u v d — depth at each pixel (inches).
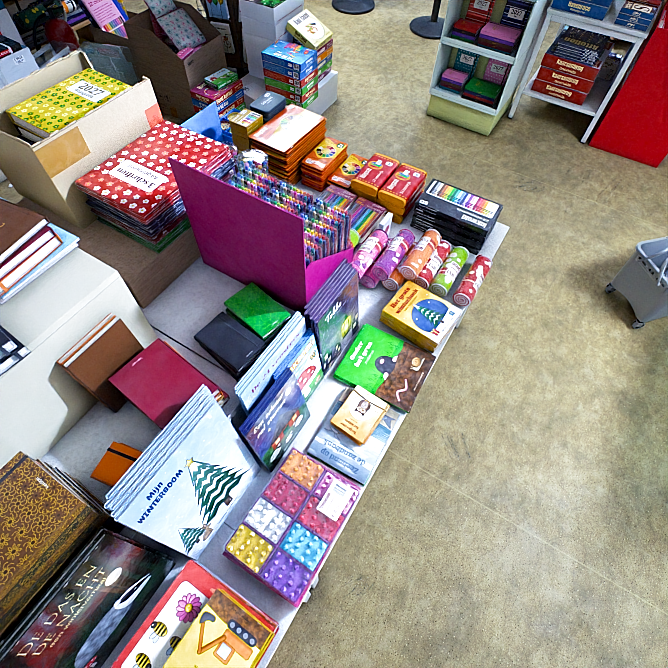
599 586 58.63
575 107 108.88
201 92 102.01
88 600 28.22
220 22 109.27
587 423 71.35
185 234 41.97
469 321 81.73
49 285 30.72
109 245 40.57
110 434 35.02
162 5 103.24
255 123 59.52
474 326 81.14
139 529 28.25
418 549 60.36
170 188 38.10
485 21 102.62
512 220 97.15
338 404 44.52
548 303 84.68
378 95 123.44
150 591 34.82
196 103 104.35
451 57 113.59
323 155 61.72
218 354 37.29
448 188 57.45
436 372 75.59
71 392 33.32
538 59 138.01
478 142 112.74
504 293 85.68
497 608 56.87
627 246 93.88
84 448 34.35
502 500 64.29
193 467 31.01
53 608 25.60
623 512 63.93
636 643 55.30
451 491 64.75
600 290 86.90
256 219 34.29
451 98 111.44
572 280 88.10
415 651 54.10
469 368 76.24
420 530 61.69
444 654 54.03
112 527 29.63
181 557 37.02
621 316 83.54
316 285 39.99
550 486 65.63
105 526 29.08
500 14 101.21
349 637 54.66
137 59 105.19
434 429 69.93
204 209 37.36
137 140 41.67
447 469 66.51
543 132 116.16
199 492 33.05
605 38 104.55
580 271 89.50
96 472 31.99
